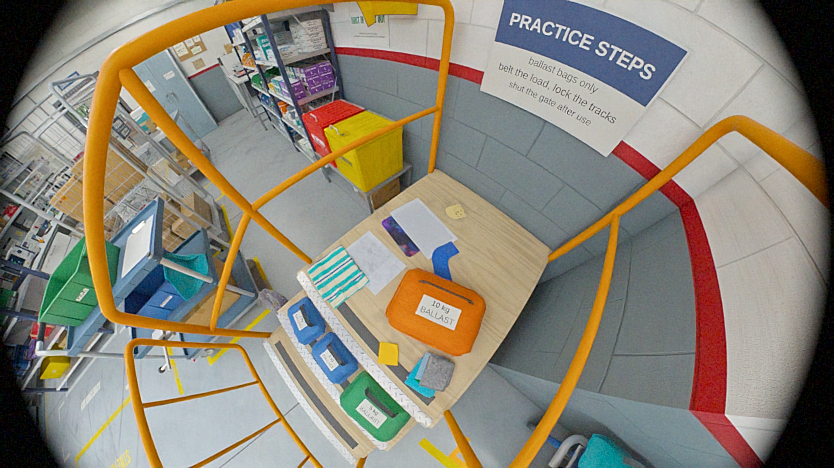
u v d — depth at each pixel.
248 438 0.385
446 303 0.683
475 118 0.803
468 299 0.648
